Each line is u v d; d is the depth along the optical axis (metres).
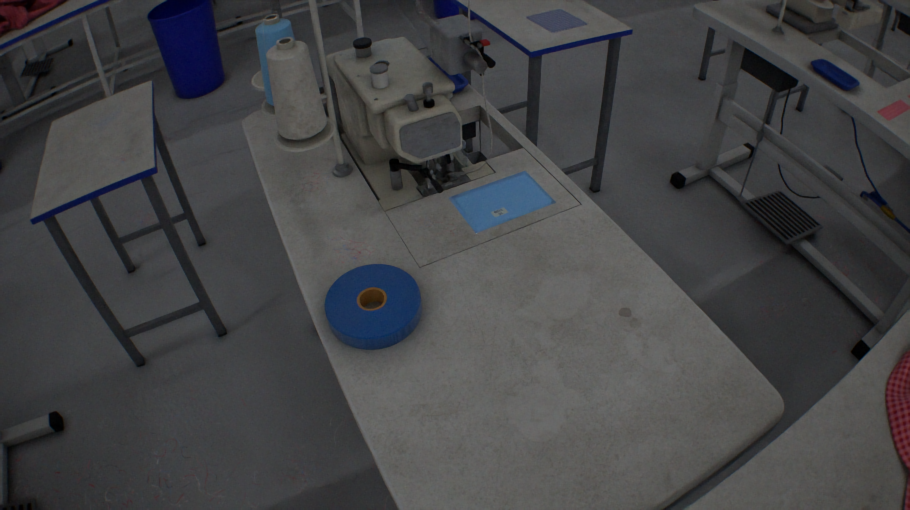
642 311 0.876
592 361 0.812
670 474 0.675
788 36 1.669
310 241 1.005
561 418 0.746
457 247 0.987
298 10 3.267
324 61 0.980
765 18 1.772
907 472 0.579
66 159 1.348
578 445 0.715
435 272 0.946
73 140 1.419
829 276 1.860
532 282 0.926
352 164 1.167
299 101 0.844
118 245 1.884
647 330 0.848
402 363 0.817
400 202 1.076
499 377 0.798
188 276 1.569
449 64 0.993
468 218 1.039
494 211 1.052
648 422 0.734
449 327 0.864
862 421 0.653
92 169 1.302
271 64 0.805
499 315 0.879
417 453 0.713
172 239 1.468
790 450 0.640
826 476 0.602
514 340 0.844
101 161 1.327
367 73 1.056
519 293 0.910
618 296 0.900
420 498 0.666
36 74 3.438
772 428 0.712
